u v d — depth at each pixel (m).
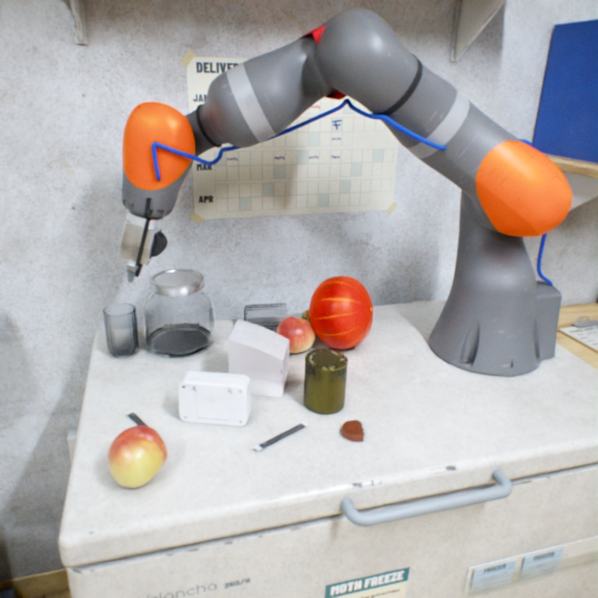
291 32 1.170
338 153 1.297
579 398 1.009
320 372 0.905
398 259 1.453
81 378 1.320
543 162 0.943
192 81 1.149
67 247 1.200
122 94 1.121
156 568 0.728
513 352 1.073
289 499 0.750
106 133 1.139
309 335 1.114
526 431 0.907
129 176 0.950
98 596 0.717
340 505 0.777
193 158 0.960
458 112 0.921
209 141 1.022
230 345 0.955
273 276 1.367
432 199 1.416
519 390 1.030
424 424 0.917
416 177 1.380
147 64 1.114
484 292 1.063
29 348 1.257
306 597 0.833
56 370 1.294
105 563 0.711
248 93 0.880
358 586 0.857
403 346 1.188
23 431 1.326
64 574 1.505
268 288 1.375
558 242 1.586
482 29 1.185
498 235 1.097
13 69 1.051
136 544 0.699
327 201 1.333
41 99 1.083
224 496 0.744
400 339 1.221
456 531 0.877
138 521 0.699
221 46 1.141
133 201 0.966
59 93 1.088
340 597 0.854
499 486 0.809
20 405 1.300
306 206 1.323
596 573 1.039
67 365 1.298
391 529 0.832
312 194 1.316
